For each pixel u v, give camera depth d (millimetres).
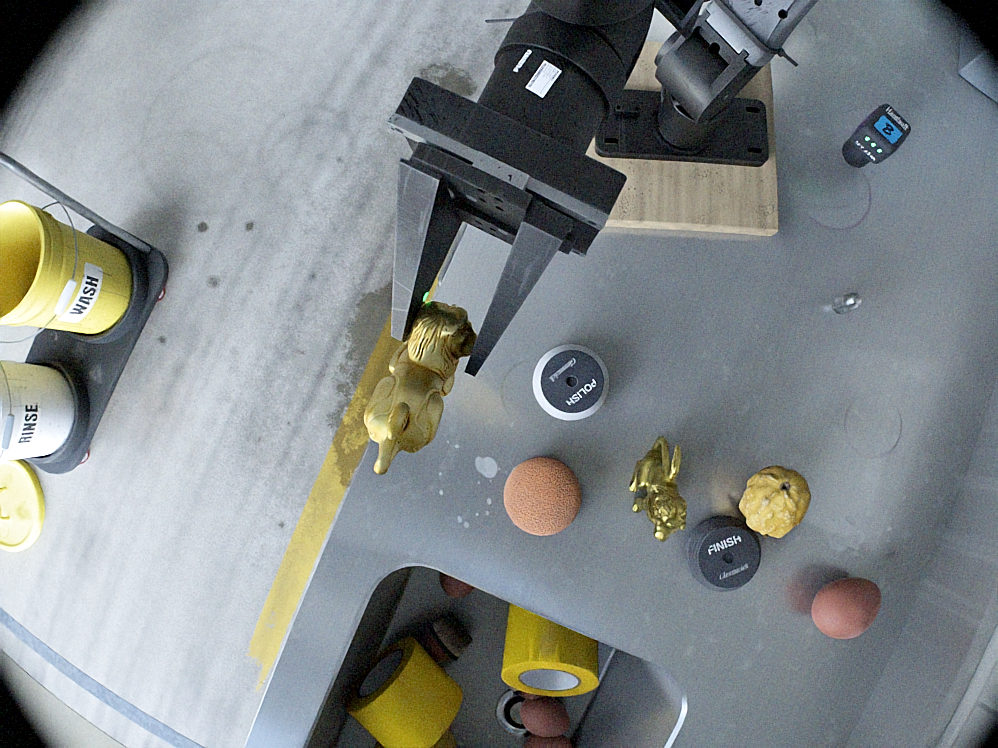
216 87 1485
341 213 1465
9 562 1443
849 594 482
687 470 536
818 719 525
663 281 543
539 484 512
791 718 525
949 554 509
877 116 478
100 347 1362
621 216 528
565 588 534
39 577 1440
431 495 538
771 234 537
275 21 1490
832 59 550
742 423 537
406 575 775
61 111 1493
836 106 547
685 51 391
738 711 526
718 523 515
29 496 1429
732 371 539
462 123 203
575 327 542
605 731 682
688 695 528
